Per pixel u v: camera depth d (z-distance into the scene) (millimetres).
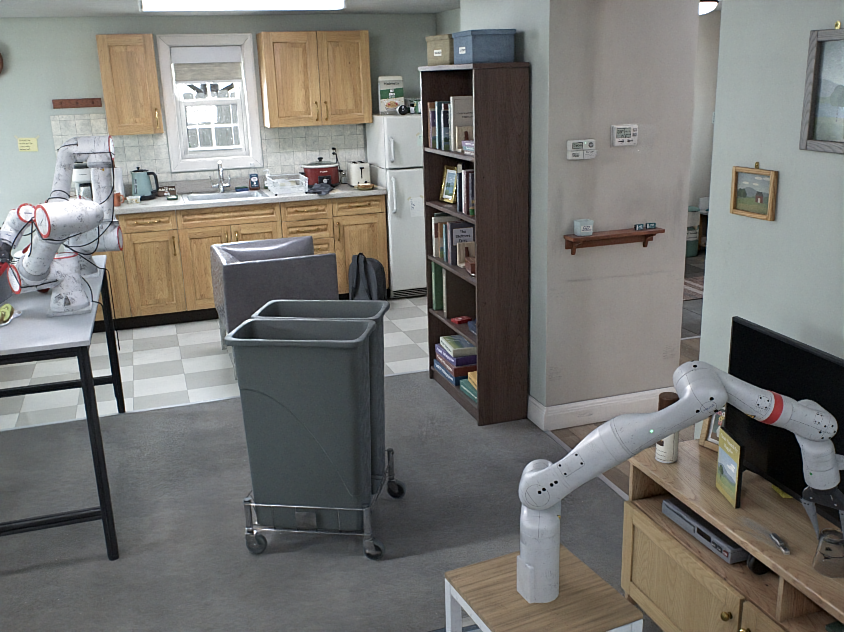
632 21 3879
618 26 3864
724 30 2666
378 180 6804
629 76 3945
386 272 6776
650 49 3944
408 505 3593
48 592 3058
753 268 2667
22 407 4833
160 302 6280
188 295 6324
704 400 1730
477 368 4286
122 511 3620
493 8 4300
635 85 3967
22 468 4060
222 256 5175
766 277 2616
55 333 3094
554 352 4201
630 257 4200
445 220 4759
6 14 5773
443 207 4531
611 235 4018
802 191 2431
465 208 4273
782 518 2305
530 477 1891
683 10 3947
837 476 1921
